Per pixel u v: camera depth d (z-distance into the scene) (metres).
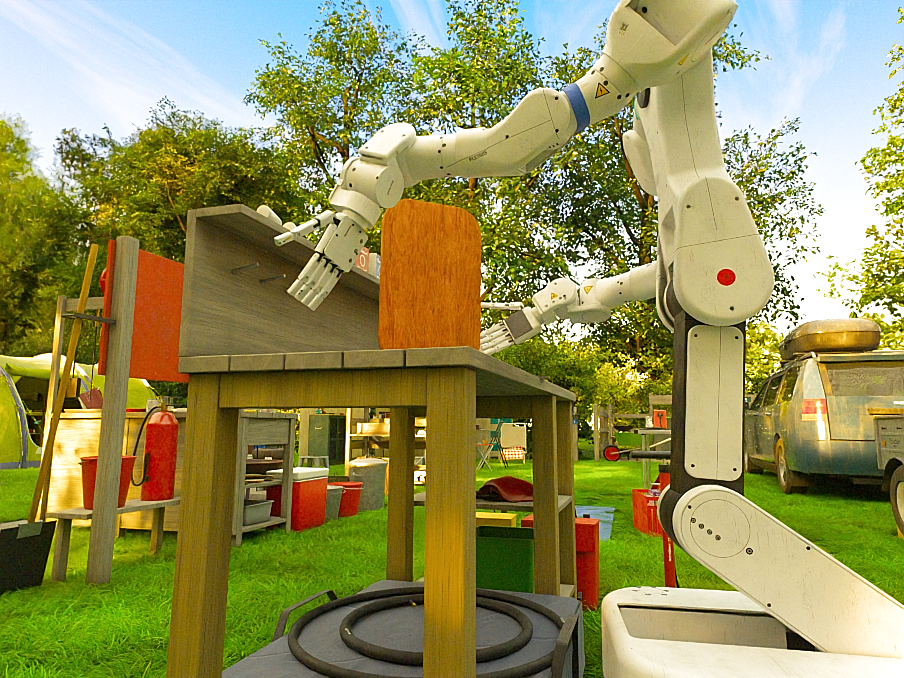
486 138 1.064
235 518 3.476
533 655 1.352
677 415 1.118
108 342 2.875
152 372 3.122
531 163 1.141
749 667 0.884
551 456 1.910
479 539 2.088
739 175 17.263
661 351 19.200
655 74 0.978
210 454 1.156
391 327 1.374
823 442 5.916
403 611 1.661
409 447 2.081
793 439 6.207
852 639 0.953
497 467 10.240
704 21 0.942
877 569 3.147
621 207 23.152
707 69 1.121
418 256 1.424
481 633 1.490
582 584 2.404
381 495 5.257
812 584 0.971
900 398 5.775
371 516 4.539
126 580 2.790
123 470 2.953
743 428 1.062
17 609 2.295
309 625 1.547
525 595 1.825
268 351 1.436
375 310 2.009
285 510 3.960
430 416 1.028
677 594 1.256
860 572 2.968
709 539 1.002
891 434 4.556
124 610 2.212
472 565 1.019
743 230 1.048
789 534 0.985
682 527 1.010
